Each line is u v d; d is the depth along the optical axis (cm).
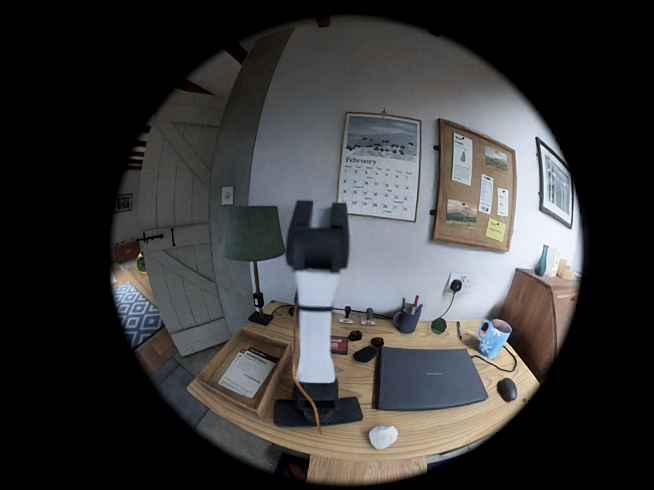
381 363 40.0
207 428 32.3
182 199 69.3
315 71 45.8
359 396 30.9
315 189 59.5
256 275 50.9
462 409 21.9
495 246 53.1
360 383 35.0
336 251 22.8
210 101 57.5
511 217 49.2
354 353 44.8
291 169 58.6
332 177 57.8
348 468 20.0
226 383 25.8
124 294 84.3
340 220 25.6
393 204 56.8
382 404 26.8
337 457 14.6
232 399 20.1
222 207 65.8
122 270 124.6
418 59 37.7
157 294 60.4
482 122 42.4
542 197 41.6
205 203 83.9
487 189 49.2
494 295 59.5
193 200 76.1
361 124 51.0
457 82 38.3
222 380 26.1
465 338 49.9
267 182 60.8
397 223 58.8
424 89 43.1
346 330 57.4
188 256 80.1
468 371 32.2
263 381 30.3
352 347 48.9
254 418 19.9
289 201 61.7
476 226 53.6
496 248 52.9
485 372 31.4
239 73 46.1
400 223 58.7
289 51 41.7
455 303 63.0
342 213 26.8
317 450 15.8
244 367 32.7
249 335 44.1
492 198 49.7
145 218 49.1
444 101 43.3
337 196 58.2
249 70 45.7
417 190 54.4
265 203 63.0
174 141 50.1
